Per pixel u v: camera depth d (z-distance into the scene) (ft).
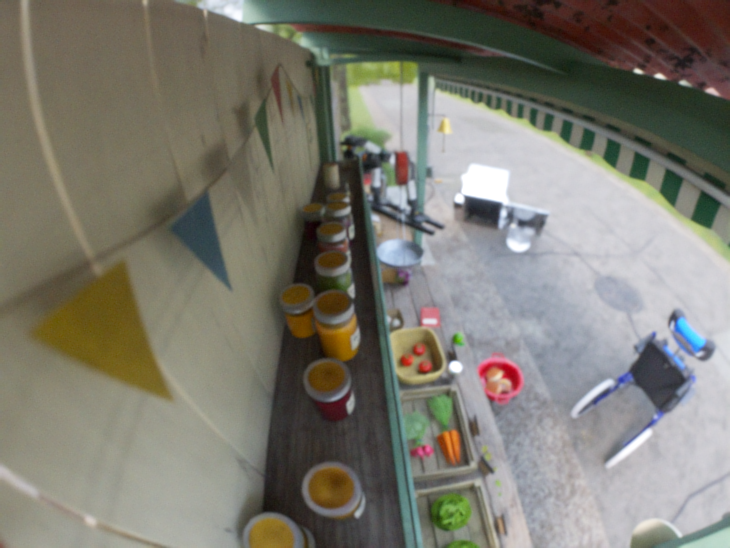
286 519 0.964
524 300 10.033
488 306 9.876
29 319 0.319
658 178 1.509
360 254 2.953
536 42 1.603
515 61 2.417
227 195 1.341
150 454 0.604
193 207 0.845
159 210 0.794
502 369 7.799
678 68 1.023
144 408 0.633
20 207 0.296
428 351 5.266
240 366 1.357
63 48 0.299
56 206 0.391
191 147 0.974
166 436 0.698
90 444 0.410
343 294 1.881
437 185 18.007
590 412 6.558
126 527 0.413
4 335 0.255
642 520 4.029
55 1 0.213
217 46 1.067
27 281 0.320
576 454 5.752
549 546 4.213
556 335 8.728
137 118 0.634
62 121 0.367
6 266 0.270
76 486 0.327
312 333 2.149
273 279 2.085
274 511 1.224
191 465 0.782
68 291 0.430
